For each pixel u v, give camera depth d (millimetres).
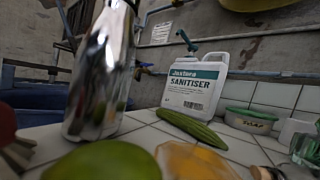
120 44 115
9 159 73
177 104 318
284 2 294
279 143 218
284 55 321
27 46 1372
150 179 52
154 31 605
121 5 117
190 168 108
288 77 287
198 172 105
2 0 1155
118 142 68
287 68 315
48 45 1520
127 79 131
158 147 138
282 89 310
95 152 54
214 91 271
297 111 292
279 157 160
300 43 305
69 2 1529
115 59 112
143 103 615
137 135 160
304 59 299
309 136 140
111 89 116
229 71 363
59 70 709
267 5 314
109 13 114
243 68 372
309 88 284
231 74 367
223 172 111
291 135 207
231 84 379
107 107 118
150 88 595
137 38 655
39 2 1358
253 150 170
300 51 304
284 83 310
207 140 161
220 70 266
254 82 346
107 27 109
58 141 119
